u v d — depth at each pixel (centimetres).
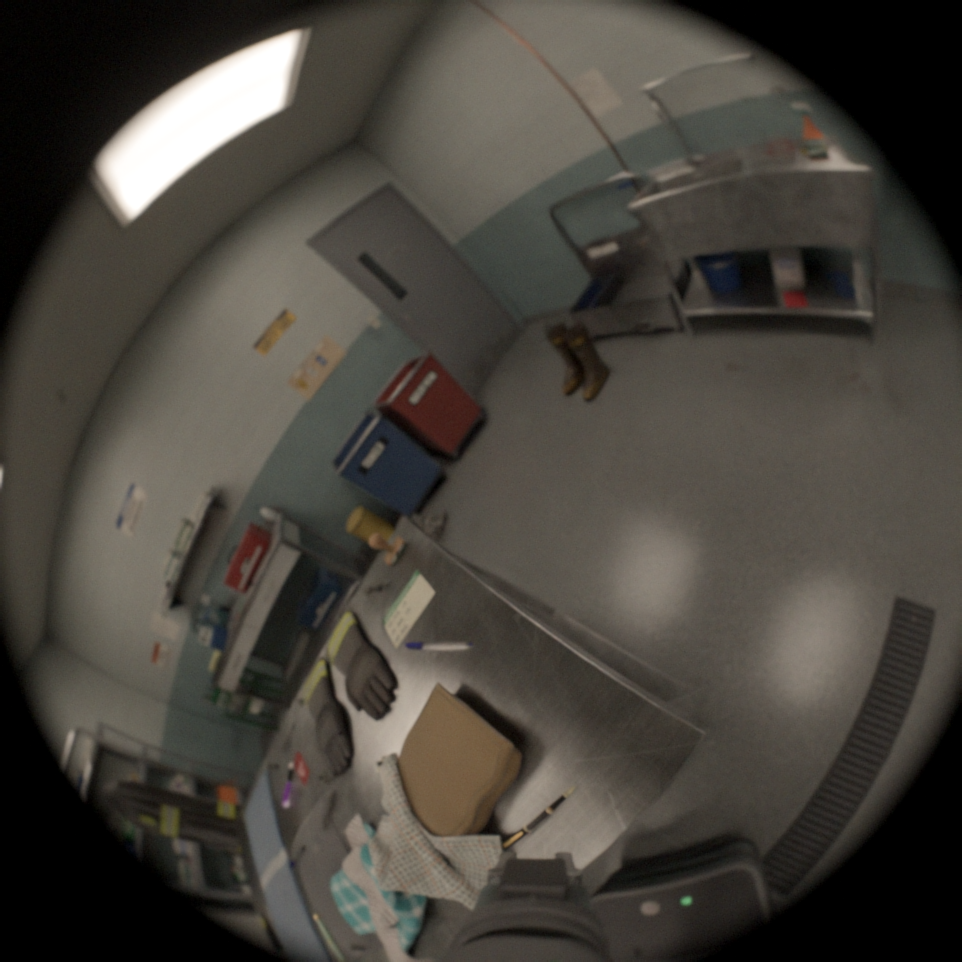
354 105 106.1
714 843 36.0
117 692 107.5
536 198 172.4
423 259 237.4
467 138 139.0
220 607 193.1
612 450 155.8
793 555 74.2
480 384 304.4
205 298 142.6
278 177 130.4
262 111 56.6
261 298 170.4
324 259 188.8
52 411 55.4
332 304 205.5
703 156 81.2
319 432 225.8
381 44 52.6
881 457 57.4
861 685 36.3
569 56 57.7
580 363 197.2
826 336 89.7
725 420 118.1
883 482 54.6
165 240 81.7
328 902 18.3
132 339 112.1
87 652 96.4
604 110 85.7
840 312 71.4
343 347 220.7
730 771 51.3
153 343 125.5
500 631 38.6
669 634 92.4
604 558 127.2
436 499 242.7
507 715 30.8
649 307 161.1
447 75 87.3
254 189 120.1
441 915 14.3
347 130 134.3
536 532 160.3
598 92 75.5
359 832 28.4
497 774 24.0
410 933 11.6
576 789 21.1
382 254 215.4
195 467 168.8
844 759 27.1
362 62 62.8
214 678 147.5
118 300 75.1
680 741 18.7
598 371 181.7
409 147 159.1
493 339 301.2
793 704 50.5
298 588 236.5
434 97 107.4
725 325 141.8
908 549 39.9
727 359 131.2
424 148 157.2
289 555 175.7
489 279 281.1
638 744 20.9
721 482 107.2
